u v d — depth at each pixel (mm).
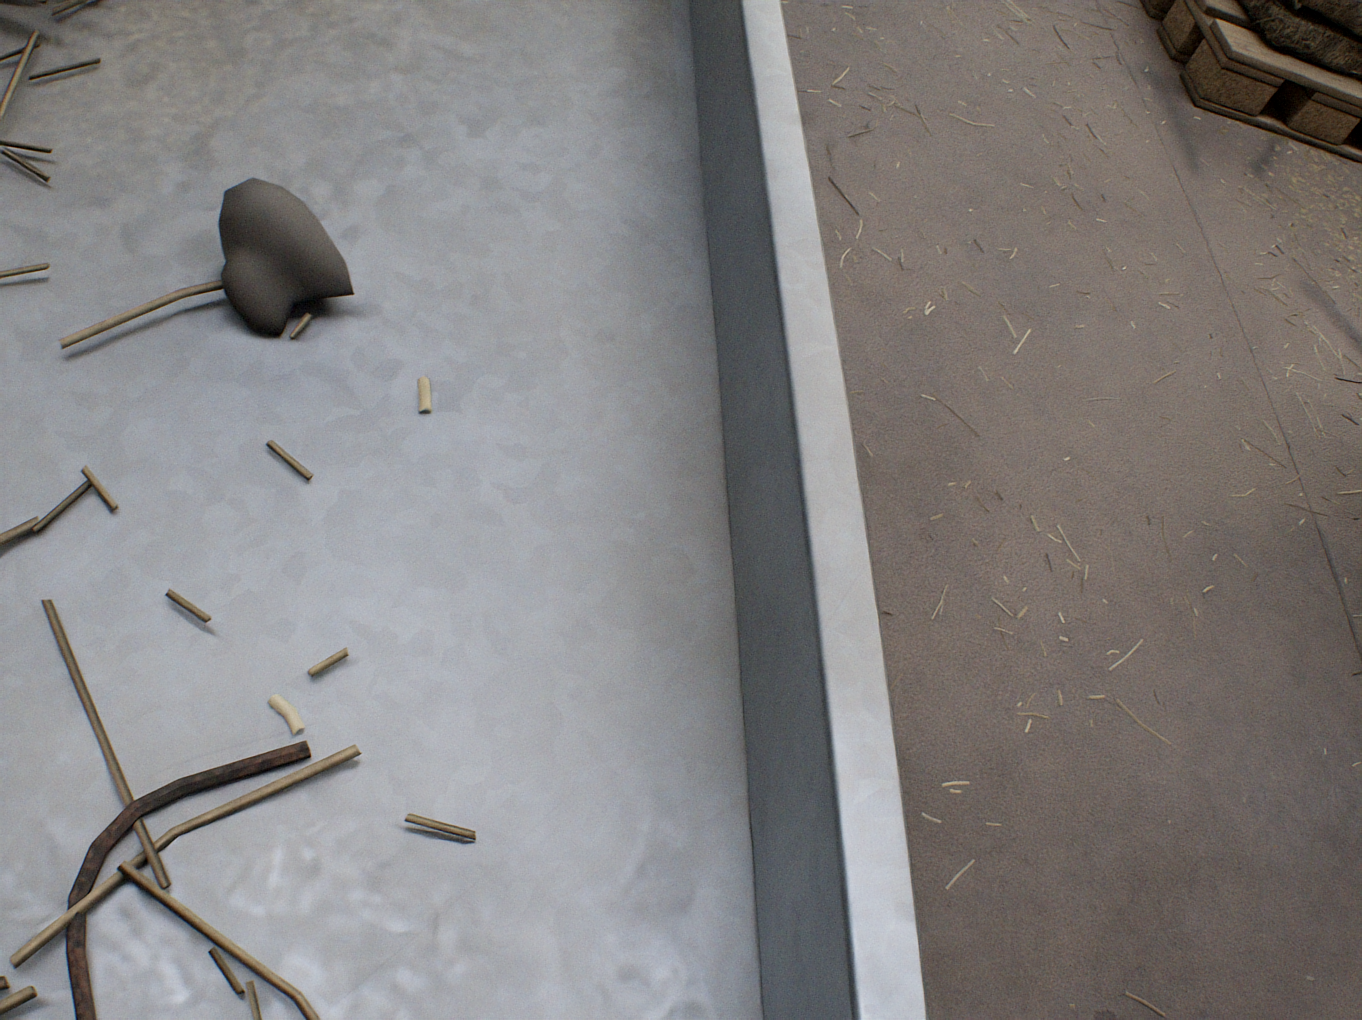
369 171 320
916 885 1119
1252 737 1328
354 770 231
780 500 252
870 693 218
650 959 226
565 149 345
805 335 264
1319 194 2095
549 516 275
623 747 249
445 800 232
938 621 1296
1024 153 1849
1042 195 1797
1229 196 1977
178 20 335
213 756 224
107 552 240
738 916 235
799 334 264
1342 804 1311
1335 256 1984
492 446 281
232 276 271
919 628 1284
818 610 226
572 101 358
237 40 336
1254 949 1173
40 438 250
